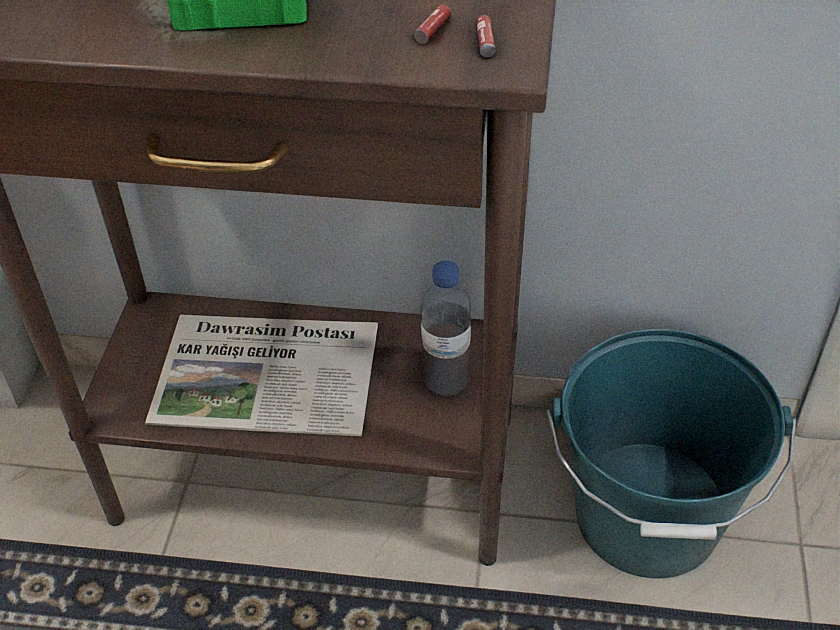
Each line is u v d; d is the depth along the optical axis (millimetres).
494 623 1503
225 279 1650
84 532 1619
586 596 1531
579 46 1284
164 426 1476
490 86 963
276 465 1696
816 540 1586
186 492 1665
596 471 1377
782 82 1283
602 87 1320
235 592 1544
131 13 1058
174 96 1027
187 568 1571
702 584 1541
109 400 1508
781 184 1388
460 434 1456
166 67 994
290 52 1006
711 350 1523
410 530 1611
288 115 1025
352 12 1051
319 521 1625
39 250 1658
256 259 1610
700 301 1552
